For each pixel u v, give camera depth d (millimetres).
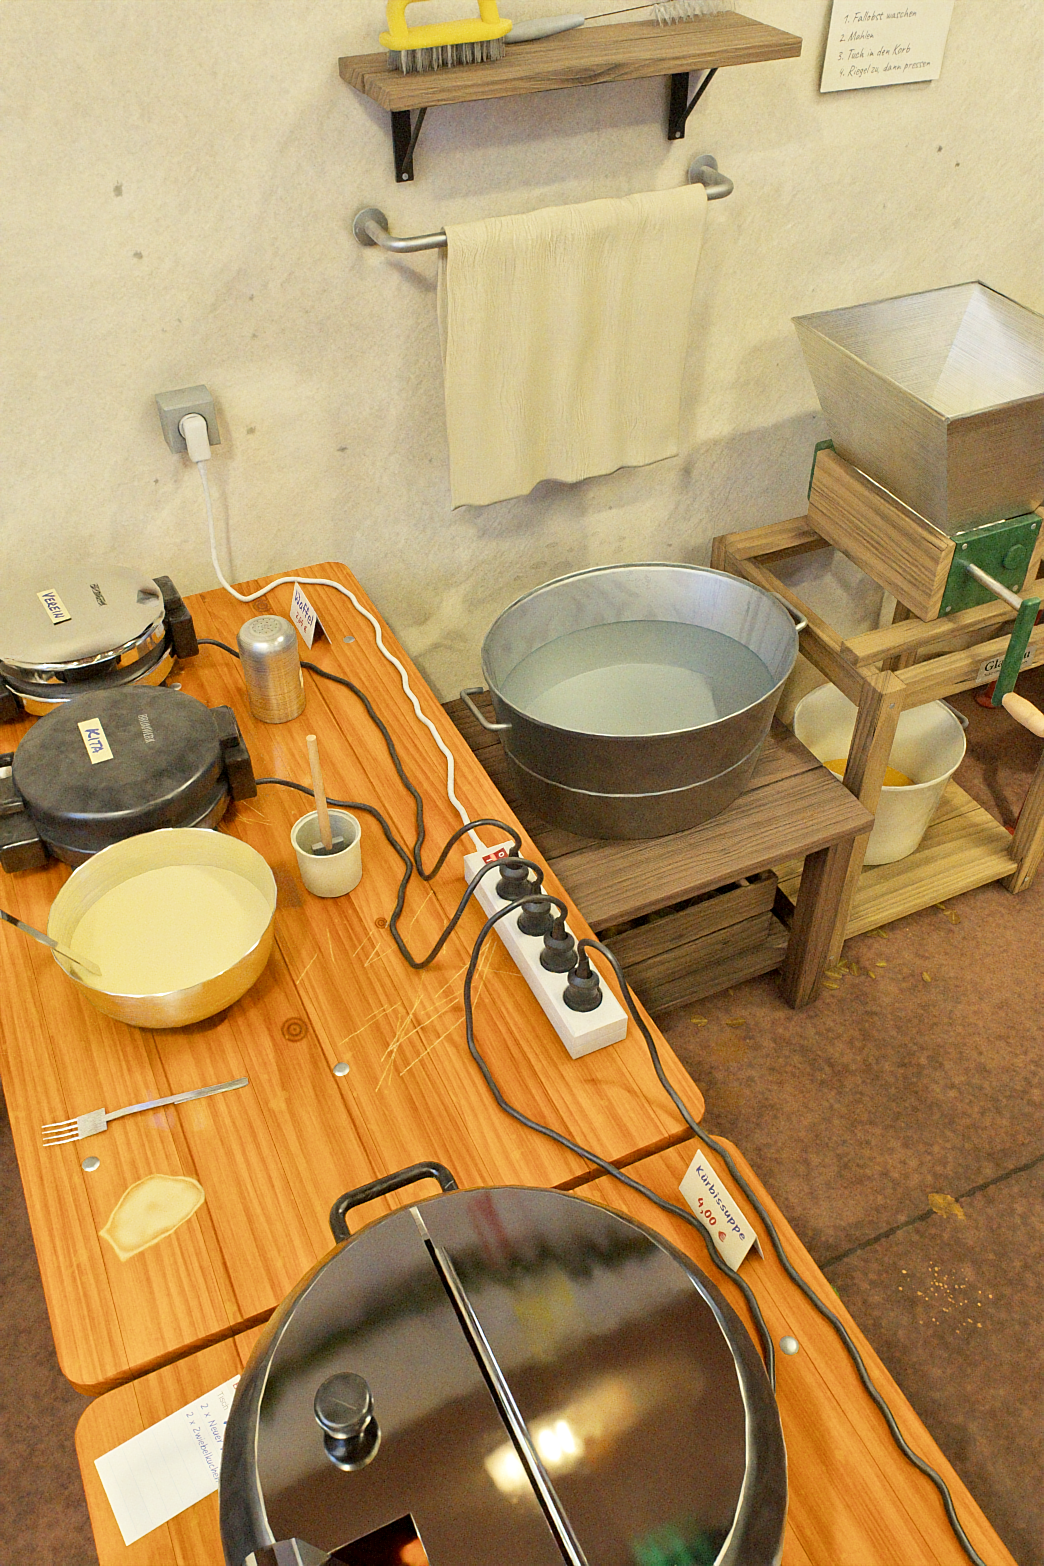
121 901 1314
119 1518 946
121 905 1310
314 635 1761
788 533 2144
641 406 1896
